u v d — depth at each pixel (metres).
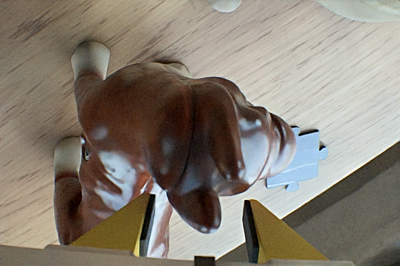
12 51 0.224
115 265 0.096
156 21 0.234
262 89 0.267
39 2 0.216
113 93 0.171
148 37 0.237
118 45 0.236
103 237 0.129
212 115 0.135
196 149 0.138
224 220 0.310
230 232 0.317
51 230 0.282
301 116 0.283
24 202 0.268
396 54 0.277
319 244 0.595
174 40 0.241
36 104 0.241
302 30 0.255
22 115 0.242
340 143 0.301
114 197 0.185
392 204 0.576
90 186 0.189
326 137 0.295
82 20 0.225
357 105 0.289
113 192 0.184
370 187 0.614
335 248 0.577
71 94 0.243
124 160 0.172
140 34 0.235
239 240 0.323
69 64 0.234
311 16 0.252
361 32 0.264
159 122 0.144
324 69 0.270
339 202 0.626
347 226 0.591
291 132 0.163
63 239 0.206
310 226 0.624
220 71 0.256
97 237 0.129
